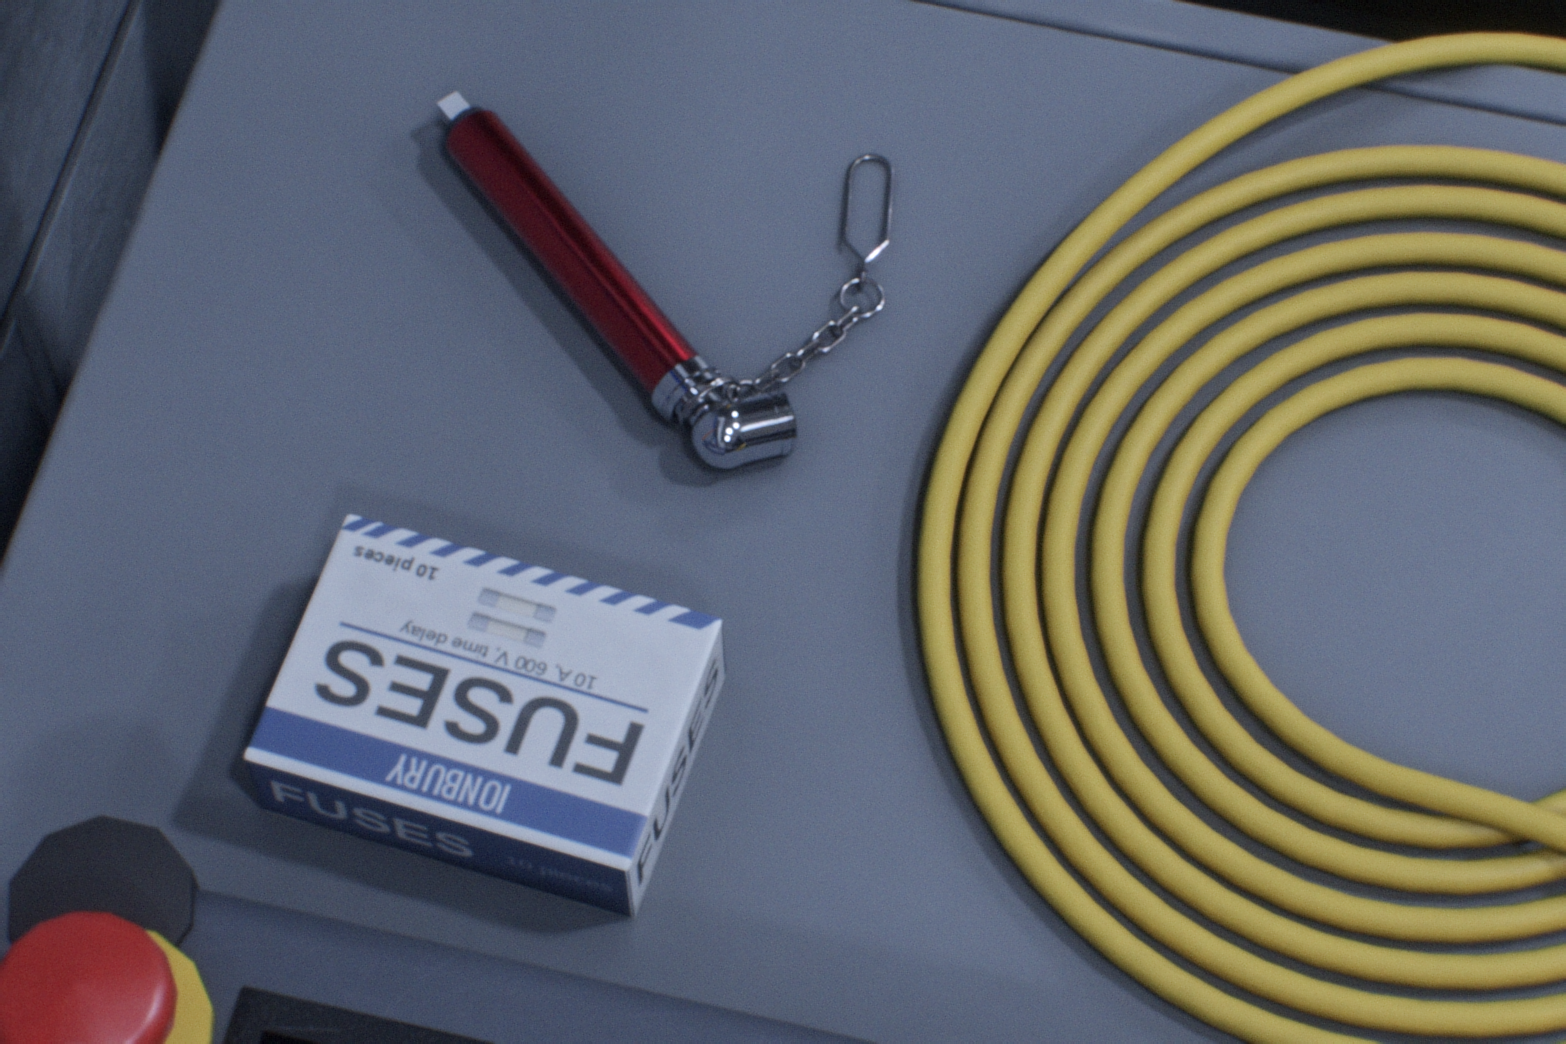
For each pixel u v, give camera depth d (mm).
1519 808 734
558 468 785
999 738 751
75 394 795
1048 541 770
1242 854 738
